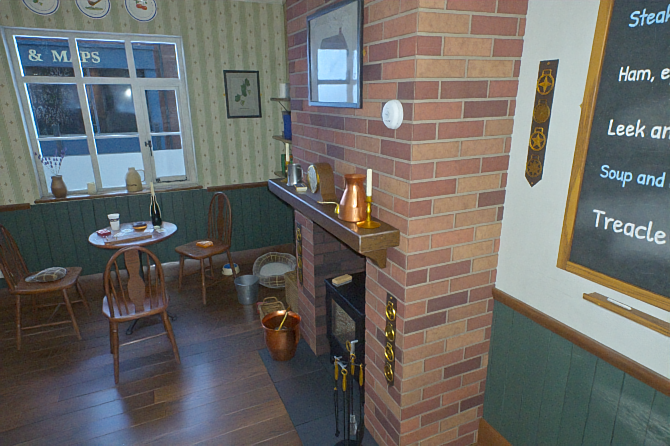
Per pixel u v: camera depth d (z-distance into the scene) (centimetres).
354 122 199.0
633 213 138.2
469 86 163.3
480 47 160.7
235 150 424.9
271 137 436.4
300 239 292.7
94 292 398.0
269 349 289.3
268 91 423.1
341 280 261.2
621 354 148.5
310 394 259.4
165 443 225.7
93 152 385.1
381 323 200.5
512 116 176.6
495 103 170.6
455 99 162.8
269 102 426.3
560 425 176.8
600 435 160.8
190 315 353.8
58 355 303.7
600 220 148.3
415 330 185.4
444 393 204.5
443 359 197.4
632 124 135.2
